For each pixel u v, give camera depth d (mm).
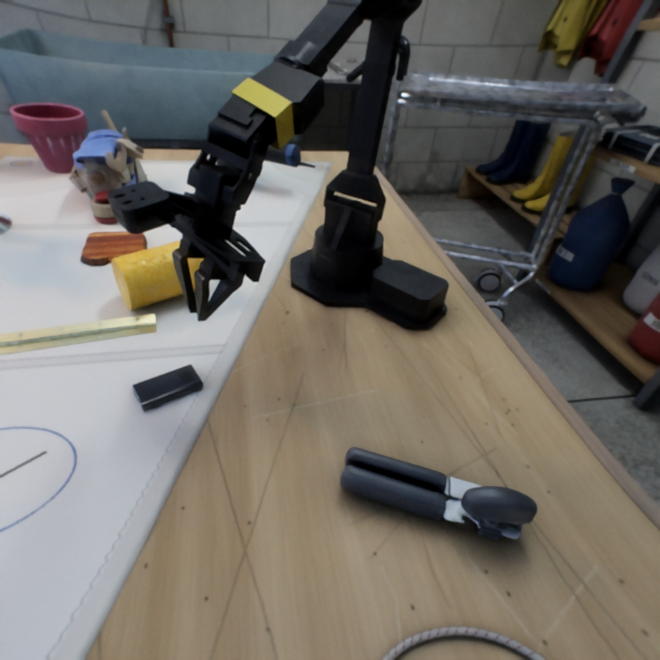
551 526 479
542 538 468
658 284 1908
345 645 384
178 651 376
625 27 2253
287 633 388
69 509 461
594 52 2441
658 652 411
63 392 580
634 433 1641
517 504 432
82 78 2001
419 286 728
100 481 486
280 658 375
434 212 3071
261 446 532
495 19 2738
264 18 2518
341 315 745
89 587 408
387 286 732
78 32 2435
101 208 921
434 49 2765
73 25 2418
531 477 523
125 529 448
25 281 765
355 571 429
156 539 442
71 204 1003
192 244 516
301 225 1000
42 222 929
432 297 705
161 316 713
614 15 2263
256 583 416
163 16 2405
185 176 1177
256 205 1067
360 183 724
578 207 2673
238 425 554
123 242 862
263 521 461
